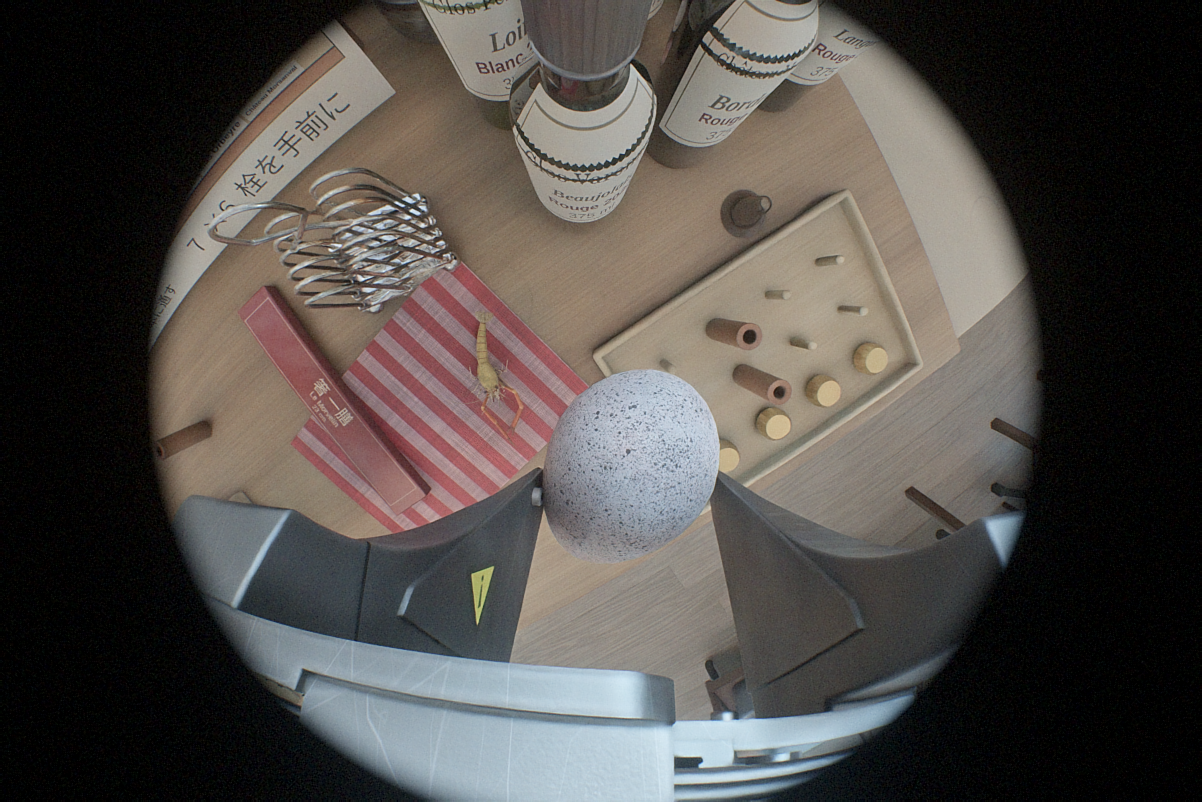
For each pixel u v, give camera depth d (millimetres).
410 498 319
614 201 215
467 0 133
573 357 315
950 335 325
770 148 285
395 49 256
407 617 58
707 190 291
